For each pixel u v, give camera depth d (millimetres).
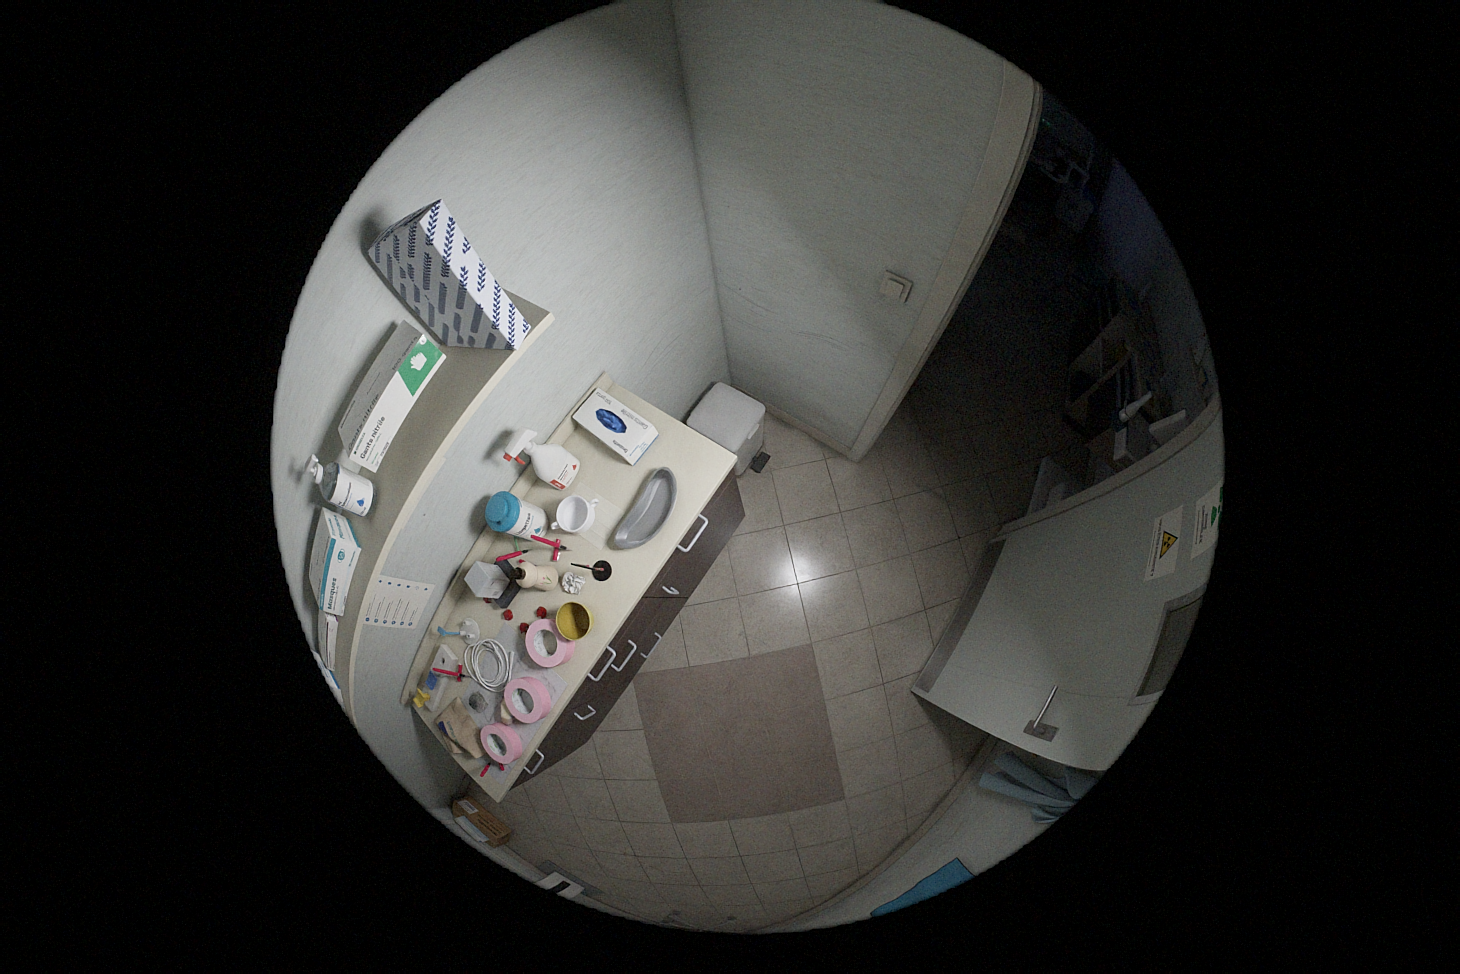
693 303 1328
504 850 957
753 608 1725
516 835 1137
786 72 516
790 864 1163
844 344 1261
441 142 300
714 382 1873
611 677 1183
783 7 314
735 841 1252
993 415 2029
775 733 1496
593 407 1047
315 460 302
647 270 1019
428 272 366
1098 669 553
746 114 671
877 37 330
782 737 1487
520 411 882
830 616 1692
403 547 672
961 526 1806
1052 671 742
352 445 359
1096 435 1443
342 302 312
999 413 2032
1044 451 1926
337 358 354
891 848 1148
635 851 1203
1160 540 542
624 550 961
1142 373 1113
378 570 430
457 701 777
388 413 410
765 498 1920
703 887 1081
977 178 521
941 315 891
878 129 559
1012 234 2670
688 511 992
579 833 1231
